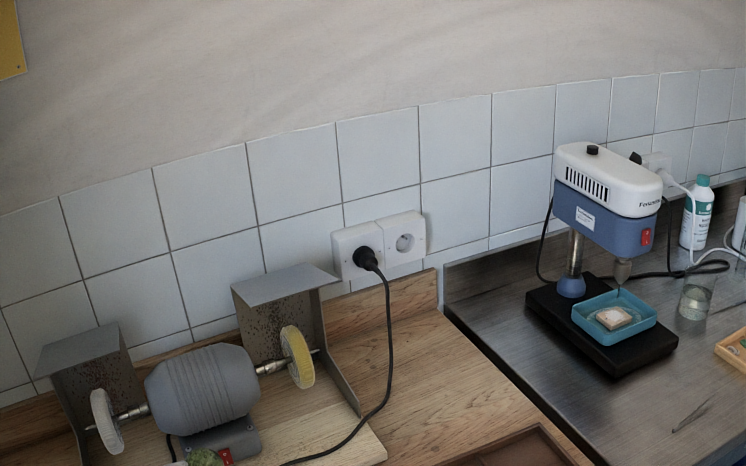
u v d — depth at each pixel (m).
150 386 0.872
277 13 0.883
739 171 1.637
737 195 1.659
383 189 1.136
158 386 0.867
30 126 0.782
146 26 0.798
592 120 1.284
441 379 1.144
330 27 0.935
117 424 0.894
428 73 1.059
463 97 1.117
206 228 1.009
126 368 0.981
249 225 1.045
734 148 1.574
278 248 1.095
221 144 0.952
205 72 0.879
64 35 0.742
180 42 0.836
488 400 1.096
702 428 1.013
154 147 0.900
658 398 1.079
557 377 1.137
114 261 0.955
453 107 1.115
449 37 1.040
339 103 1.013
